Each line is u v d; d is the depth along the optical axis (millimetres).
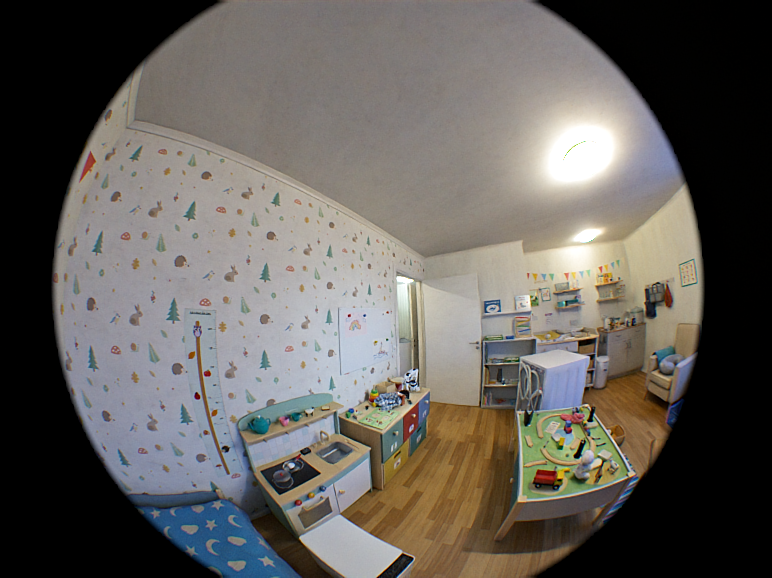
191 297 648
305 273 1282
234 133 650
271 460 758
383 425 1143
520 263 2345
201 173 654
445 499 791
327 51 348
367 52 374
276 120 667
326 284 1436
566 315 2317
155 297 480
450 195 1462
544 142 679
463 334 2584
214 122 516
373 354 1798
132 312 361
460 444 1490
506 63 299
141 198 367
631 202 662
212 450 518
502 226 1955
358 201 1566
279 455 814
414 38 295
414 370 1776
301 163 1040
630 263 1365
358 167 1145
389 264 2281
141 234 403
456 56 350
